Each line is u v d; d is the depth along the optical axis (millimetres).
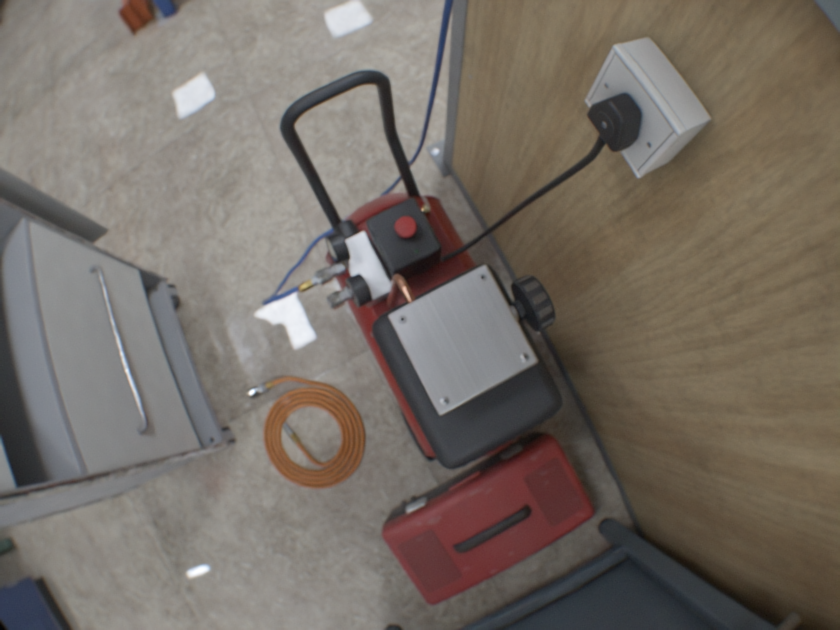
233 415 1062
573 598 800
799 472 331
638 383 668
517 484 861
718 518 544
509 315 505
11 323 488
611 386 789
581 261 676
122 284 798
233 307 1102
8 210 477
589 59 396
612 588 757
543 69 488
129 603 968
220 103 1196
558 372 1072
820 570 303
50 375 480
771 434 368
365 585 995
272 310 1100
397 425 1057
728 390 429
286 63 1213
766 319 328
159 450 682
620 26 324
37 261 530
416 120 1174
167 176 1163
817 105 184
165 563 995
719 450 489
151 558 996
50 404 470
